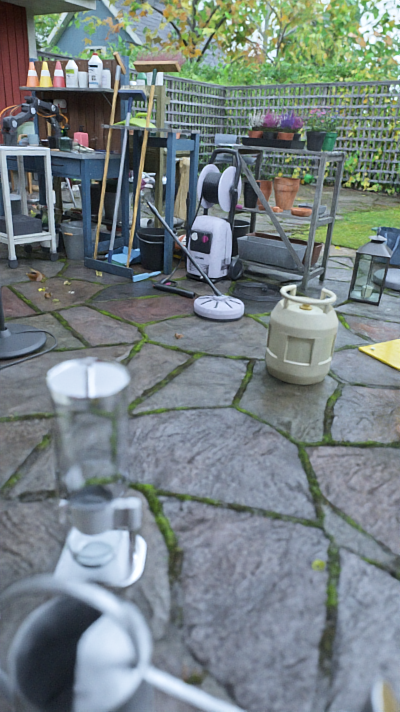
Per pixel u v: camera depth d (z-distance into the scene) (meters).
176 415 1.923
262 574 1.258
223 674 1.022
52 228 3.792
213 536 1.365
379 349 2.607
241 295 3.377
